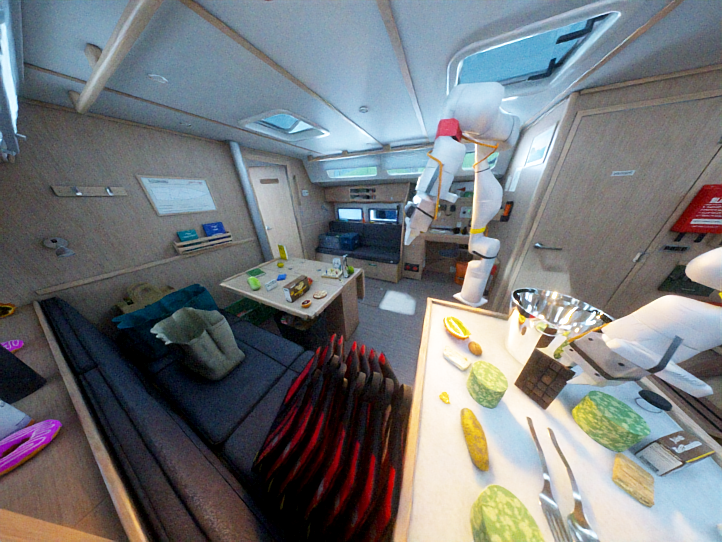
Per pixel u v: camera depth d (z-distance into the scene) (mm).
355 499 351
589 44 627
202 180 1550
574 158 1036
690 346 239
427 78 802
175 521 294
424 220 389
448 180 349
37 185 926
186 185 1459
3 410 397
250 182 1928
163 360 1029
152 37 562
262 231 2045
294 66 705
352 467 329
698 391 222
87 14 487
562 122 1002
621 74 810
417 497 300
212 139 1569
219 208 1703
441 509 288
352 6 484
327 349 642
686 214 936
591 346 325
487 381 407
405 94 929
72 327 750
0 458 371
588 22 581
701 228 919
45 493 333
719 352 899
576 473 321
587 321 476
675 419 386
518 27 560
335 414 455
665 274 1069
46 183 946
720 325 220
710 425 800
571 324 509
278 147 1897
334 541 430
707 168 863
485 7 496
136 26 446
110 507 316
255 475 599
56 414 456
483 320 703
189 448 472
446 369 514
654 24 556
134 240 1250
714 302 1021
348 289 1507
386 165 2194
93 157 1061
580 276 1243
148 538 286
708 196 872
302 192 2656
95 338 764
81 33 542
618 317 1248
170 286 1459
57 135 955
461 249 2612
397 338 1668
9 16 411
